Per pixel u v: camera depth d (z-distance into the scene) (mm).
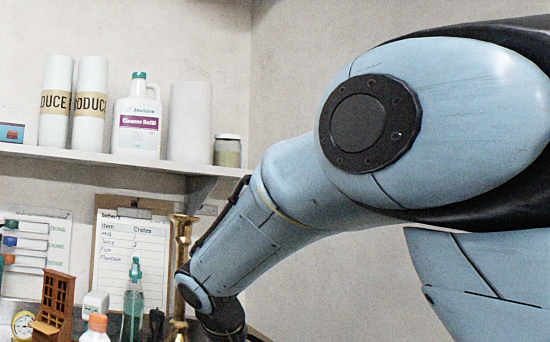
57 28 1206
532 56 205
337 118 258
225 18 1222
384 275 760
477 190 206
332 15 913
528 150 196
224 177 1024
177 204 1130
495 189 206
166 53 1202
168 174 1150
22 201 1130
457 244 221
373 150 231
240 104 1184
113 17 1215
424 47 225
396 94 224
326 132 267
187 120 1023
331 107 265
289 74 1020
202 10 1224
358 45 842
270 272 1012
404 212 232
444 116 208
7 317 1064
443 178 210
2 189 1133
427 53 222
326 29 922
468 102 204
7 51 1193
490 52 208
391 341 763
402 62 228
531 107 196
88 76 1033
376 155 230
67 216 1115
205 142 1012
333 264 841
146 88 1071
